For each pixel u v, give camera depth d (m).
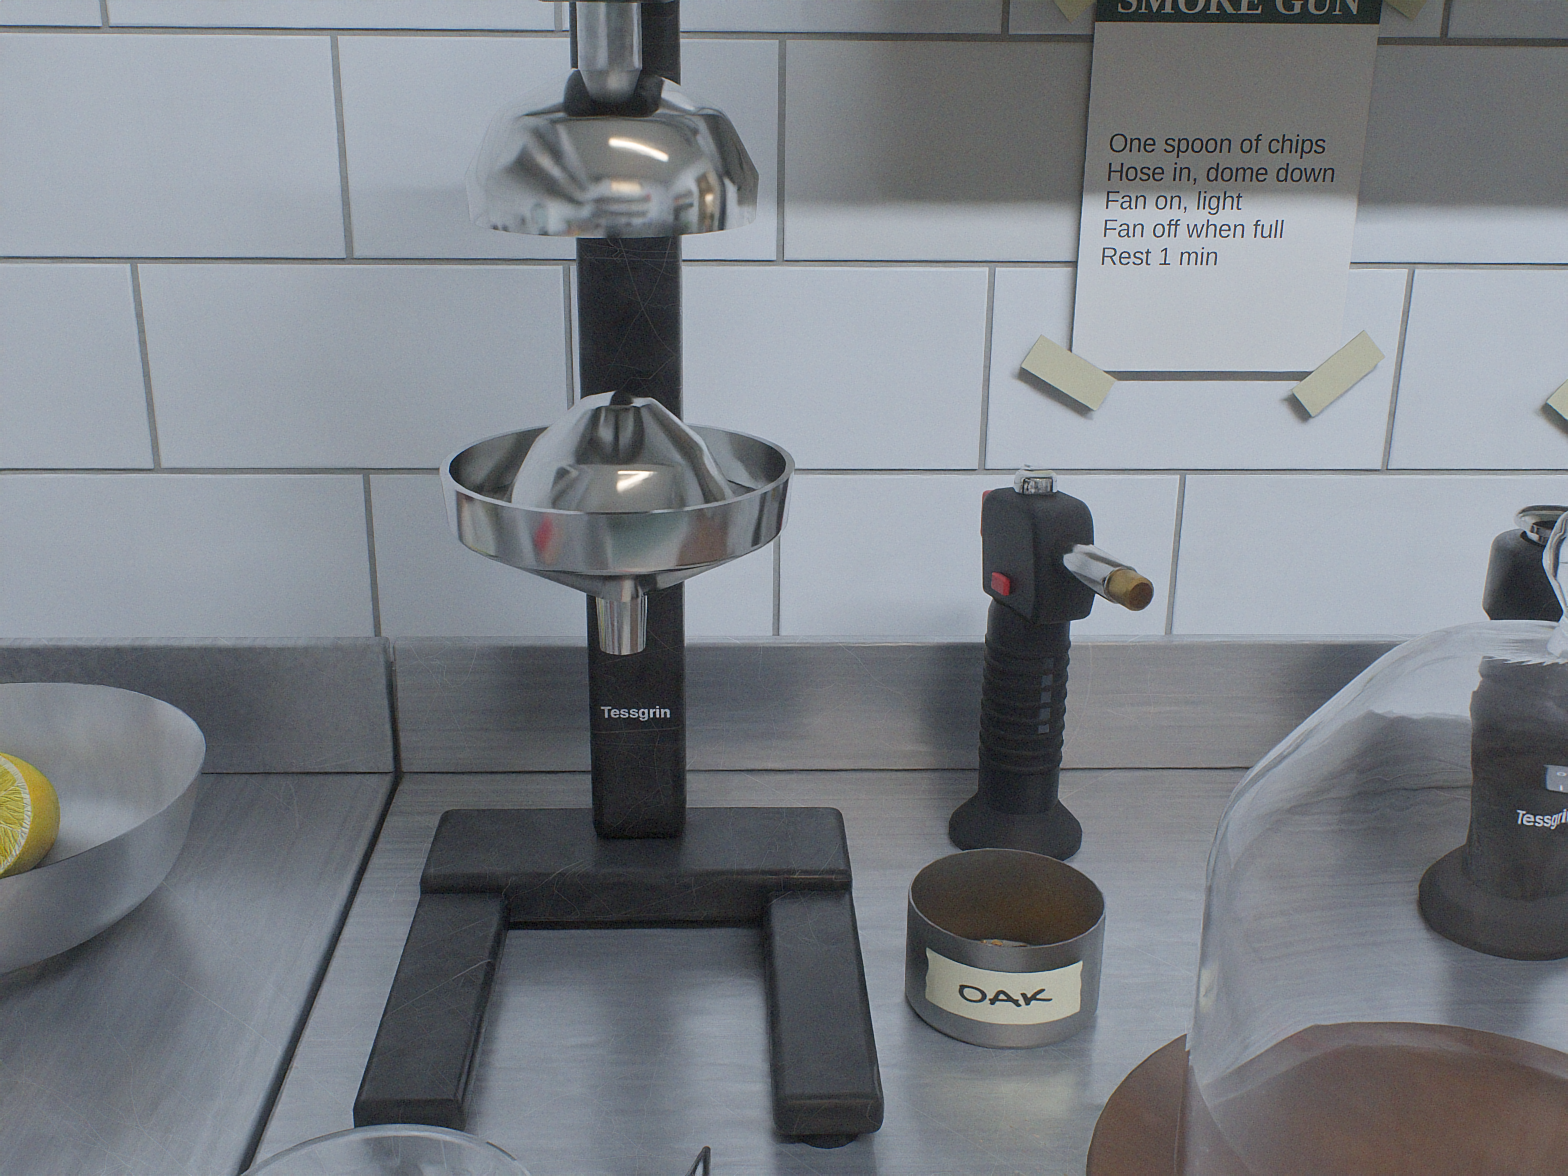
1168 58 0.775
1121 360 0.822
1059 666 0.754
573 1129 0.591
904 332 0.820
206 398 0.821
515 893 0.700
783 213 0.801
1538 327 0.829
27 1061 0.625
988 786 0.778
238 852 0.775
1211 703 0.854
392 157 0.785
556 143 0.505
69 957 0.691
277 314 0.809
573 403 0.829
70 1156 0.575
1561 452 0.851
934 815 0.816
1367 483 0.854
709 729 0.850
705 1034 0.645
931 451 0.840
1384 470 0.853
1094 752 0.861
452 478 0.577
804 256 0.806
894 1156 0.579
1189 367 0.824
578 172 0.502
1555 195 0.807
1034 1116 0.600
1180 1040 0.609
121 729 0.774
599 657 0.696
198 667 0.831
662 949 0.701
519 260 0.805
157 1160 0.574
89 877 0.639
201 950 0.697
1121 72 0.776
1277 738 0.862
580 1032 0.645
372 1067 0.588
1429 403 0.840
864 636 0.845
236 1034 0.642
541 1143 0.584
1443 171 0.802
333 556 0.849
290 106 0.776
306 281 0.804
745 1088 0.614
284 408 0.824
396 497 0.840
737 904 0.705
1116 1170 0.542
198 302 0.806
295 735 0.845
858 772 0.860
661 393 0.659
